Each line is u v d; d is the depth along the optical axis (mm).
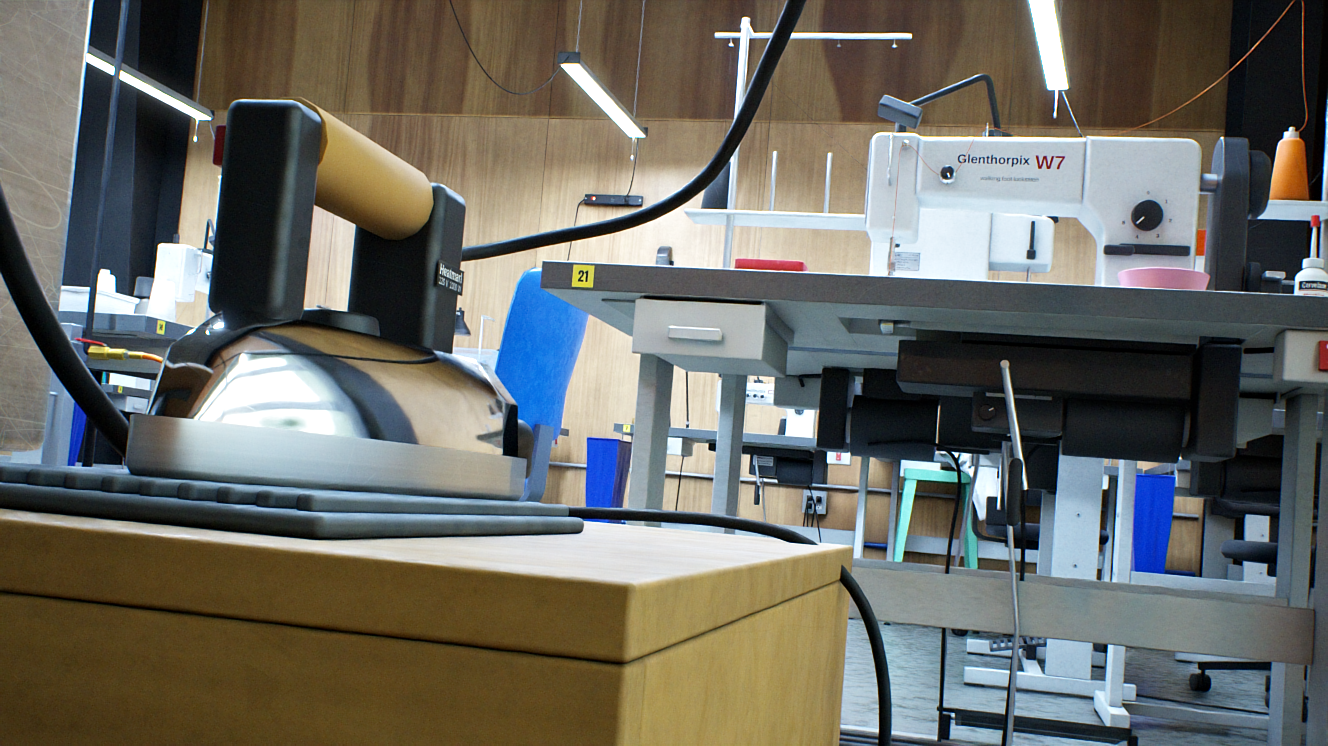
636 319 1955
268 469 452
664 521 805
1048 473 4194
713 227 7562
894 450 2670
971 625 2160
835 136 7447
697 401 7503
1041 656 4931
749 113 599
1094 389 1928
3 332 654
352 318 531
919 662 4553
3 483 403
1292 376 1757
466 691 321
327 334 494
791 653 594
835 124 7452
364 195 533
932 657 4756
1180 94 7054
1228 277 1929
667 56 7703
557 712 316
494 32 7955
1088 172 1984
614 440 6552
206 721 336
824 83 7485
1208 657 5396
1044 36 5295
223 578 338
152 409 428
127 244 7865
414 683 324
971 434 2622
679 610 362
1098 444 2010
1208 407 1923
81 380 587
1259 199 1945
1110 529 6680
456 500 492
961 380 1971
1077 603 2127
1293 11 6393
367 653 328
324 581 332
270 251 473
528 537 528
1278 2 6407
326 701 329
